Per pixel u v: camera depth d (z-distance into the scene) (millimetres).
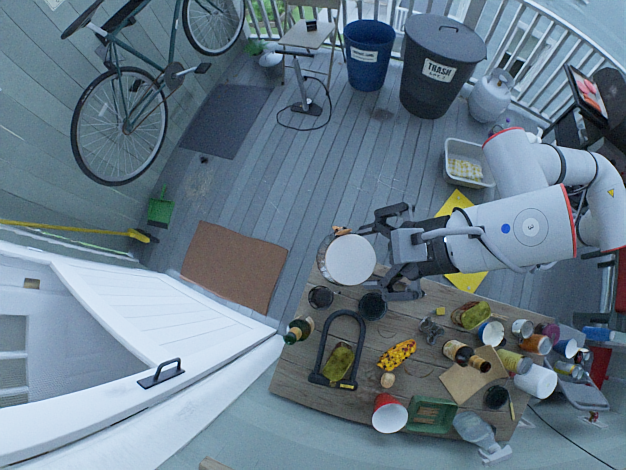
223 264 1548
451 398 623
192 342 766
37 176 734
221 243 1584
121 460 188
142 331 639
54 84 639
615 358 866
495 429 544
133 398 331
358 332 703
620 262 900
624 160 705
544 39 942
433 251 274
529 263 203
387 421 569
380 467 425
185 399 460
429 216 1535
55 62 578
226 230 1598
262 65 1743
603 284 1265
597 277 1290
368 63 1486
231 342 926
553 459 373
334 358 617
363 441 542
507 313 672
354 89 1817
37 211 781
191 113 1853
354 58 1488
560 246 168
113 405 276
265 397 657
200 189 1701
